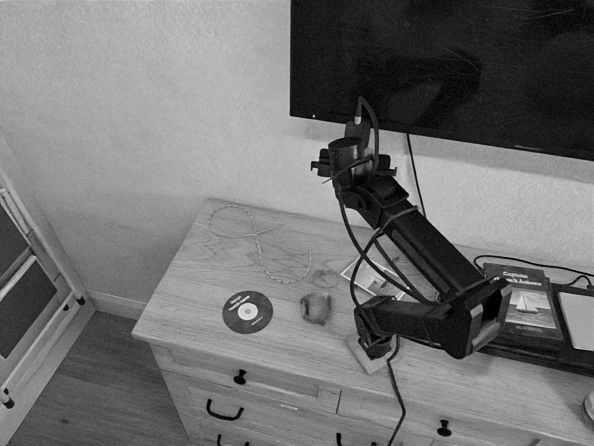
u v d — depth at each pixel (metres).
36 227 1.484
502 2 0.710
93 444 1.640
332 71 0.861
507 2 0.709
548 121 0.825
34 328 1.688
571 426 0.877
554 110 0.809
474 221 1.168
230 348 0.985
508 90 0.804
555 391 0.926
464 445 1.044
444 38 0.769
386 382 0.935
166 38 1.020
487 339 0.656
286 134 1.123
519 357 0.955
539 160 1.002
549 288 1.022
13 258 1.397
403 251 0.704
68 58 1.126
